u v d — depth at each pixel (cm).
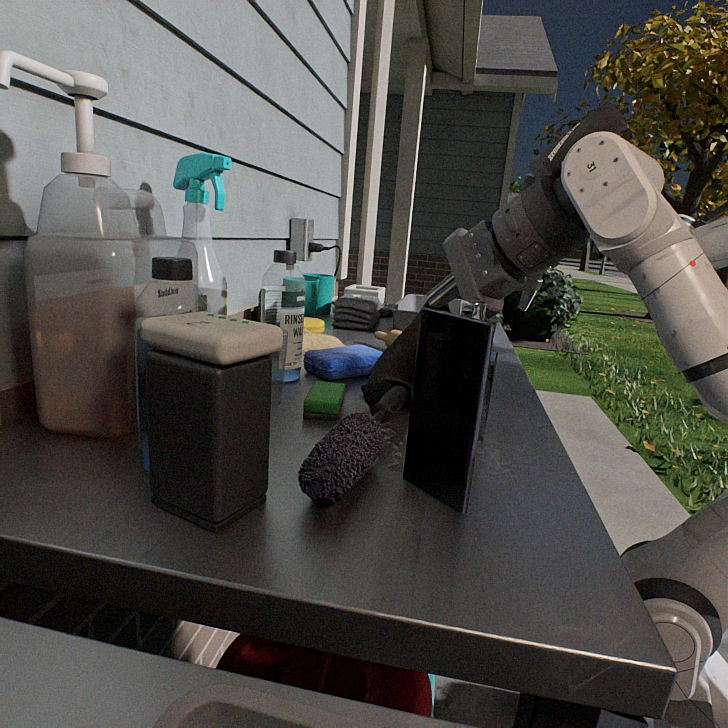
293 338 72.2
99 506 39.0
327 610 31.0
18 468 43.5
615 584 34.9
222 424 34.8
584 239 53.3
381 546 37.1
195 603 32.7
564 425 317.9
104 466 45.2
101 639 73.9
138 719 22.7
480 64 498.8
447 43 411.2
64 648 26.0
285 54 118.6
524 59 511.5
